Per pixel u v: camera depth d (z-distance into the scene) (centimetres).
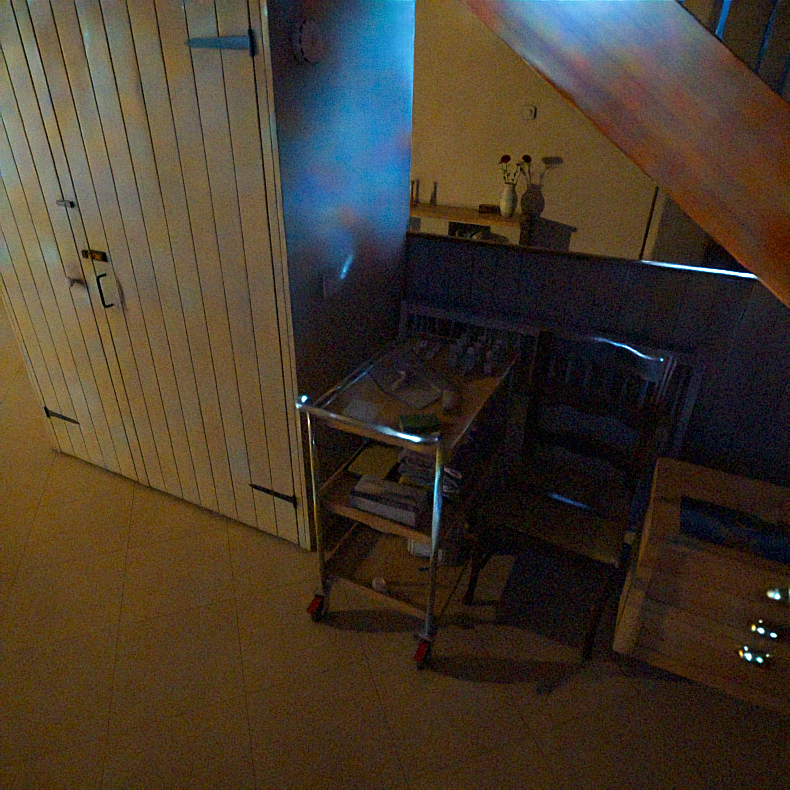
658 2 105.4
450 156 450.0
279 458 212.8
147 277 201.2
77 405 260.4
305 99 160.8
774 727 169.9
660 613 169.0
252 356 195.2
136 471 262.9
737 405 214.6
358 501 175.5
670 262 413.1
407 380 183.9
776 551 151.9
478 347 194.3
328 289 189.7
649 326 216.2
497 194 446.7
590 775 157.0
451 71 422.1
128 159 180.8
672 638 171.6
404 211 236.4
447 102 433.0
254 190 164.6
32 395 339.1
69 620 198.8
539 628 199.5
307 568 222.1
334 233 190.9
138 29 158.1
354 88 181.9
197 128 163.9
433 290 250.4
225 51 149.3
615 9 108.7
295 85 155.5
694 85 108.4
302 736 164.9
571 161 412.8
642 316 215.7
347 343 217.3
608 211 416.5
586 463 223.5
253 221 169.6
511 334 243.1
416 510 169.8
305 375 194.9
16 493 258.9
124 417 247.4
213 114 159.4
